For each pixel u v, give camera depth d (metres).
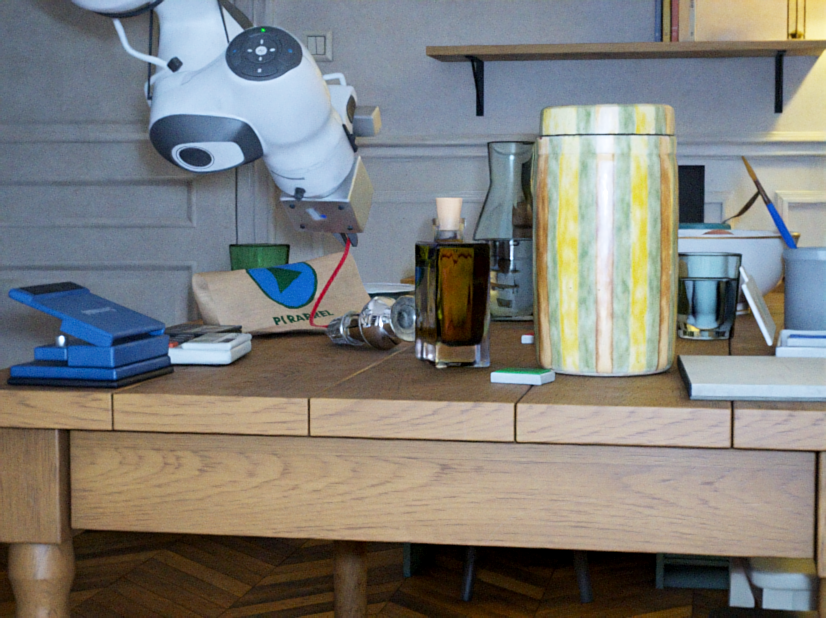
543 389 1.278
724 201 3.947
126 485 1.330
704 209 3.965
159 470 1.324
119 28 1.557
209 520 1.319
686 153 3.955
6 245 4.237
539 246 1.382
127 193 4.220
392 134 4.105
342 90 1.648
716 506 1.239
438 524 1.282
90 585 3.666
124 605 3.491
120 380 1.292
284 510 1.306
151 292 4.230
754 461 1.231
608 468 1.253
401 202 4.101
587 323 1.352
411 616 3.398
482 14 4.038
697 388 1.213
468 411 1.205
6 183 4.228
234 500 1.313
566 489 1.260
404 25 4.078
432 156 4.076
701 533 1.243
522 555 3.959
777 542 1.232
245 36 1.506
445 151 4.073
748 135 3.924
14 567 1.341
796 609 1.911
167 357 1.383
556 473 1.261
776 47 3.696
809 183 3.918
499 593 3.589
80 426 1.265
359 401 1.221
